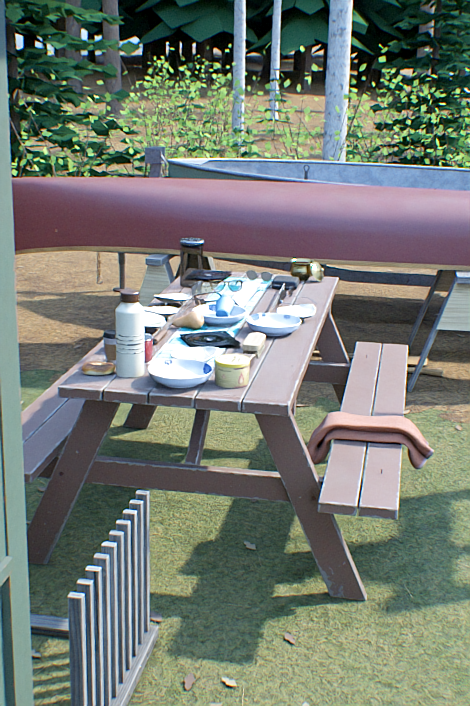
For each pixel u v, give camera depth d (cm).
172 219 549.4
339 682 292.1
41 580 344.1
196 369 323.0
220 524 387.3
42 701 280.8
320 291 440.9
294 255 533.8
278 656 304.0
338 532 330.7
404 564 360.1
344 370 452.1
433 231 523.9
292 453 325.5
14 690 221.1
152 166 714.5
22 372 561.4
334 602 334.3
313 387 546.8
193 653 304.6
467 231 523.8
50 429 359.3
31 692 231.5
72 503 345.6
